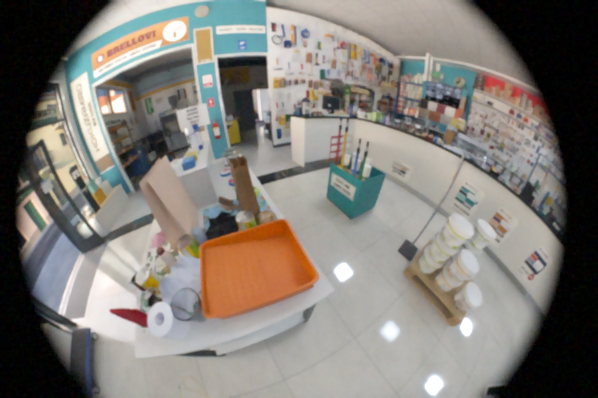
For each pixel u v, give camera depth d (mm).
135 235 1615
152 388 353
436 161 1661
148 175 400
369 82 3776
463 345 468
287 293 386
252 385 589
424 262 987
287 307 420
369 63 3365
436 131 3440
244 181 612
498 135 1828
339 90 7802
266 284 461
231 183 980
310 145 2764
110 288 903
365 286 1155
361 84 3903
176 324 285
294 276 502
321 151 2967
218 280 437
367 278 1212
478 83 1580
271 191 2348
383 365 624
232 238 565
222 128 3144
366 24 2129
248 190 640
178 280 454
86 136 1197
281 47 2415
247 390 555
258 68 5342
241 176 599
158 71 3157
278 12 1710
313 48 2663
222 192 943
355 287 1160
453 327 640
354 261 1365
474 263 600
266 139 5031
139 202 2341
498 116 1531
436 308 829
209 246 539
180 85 4224
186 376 543
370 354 714
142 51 1070
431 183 1861
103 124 1405
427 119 3705
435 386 332
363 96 4106
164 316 280
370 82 3734
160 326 255
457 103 2503
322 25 2203
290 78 2999
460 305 634
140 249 1427
